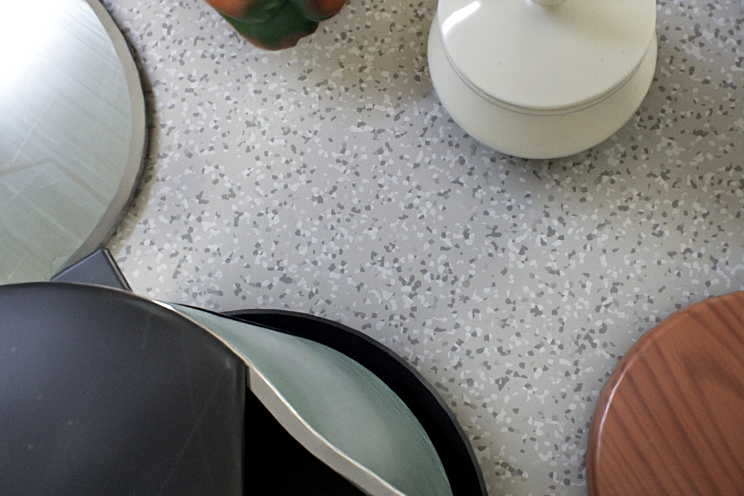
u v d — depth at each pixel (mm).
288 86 443
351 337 391
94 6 452
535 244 416
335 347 395
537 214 419
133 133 435
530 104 357
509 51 357
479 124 384
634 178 419
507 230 418
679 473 373
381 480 190
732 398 378
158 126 444
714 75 427
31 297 198
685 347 385
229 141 439
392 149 431
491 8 361
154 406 188
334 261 421
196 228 430
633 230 413
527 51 356
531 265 414
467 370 405
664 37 433
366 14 448
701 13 434
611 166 421
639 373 385
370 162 431
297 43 448
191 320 198
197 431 187
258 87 444
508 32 358
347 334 391
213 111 443
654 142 422
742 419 375
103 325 194
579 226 416
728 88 425
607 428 381
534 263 414
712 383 380
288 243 425
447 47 366
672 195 416
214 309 421
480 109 377
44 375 190
